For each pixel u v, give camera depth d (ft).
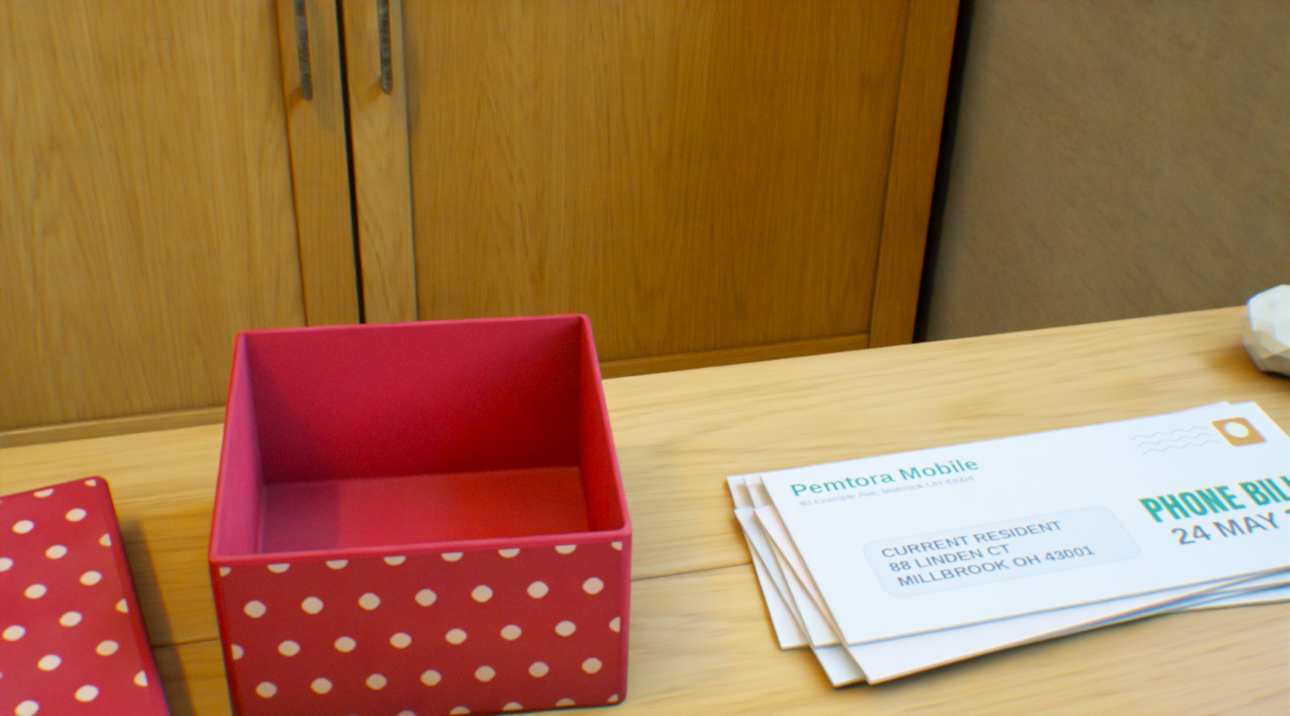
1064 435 2.349
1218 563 2.120
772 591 2.094
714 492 2.274
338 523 2.169
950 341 2.623
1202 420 2.393
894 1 5.501
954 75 5.885
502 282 5.720
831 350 6.222
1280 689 1.982
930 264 6.293
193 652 1.974
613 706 1.925
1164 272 4.635
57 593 1.918
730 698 1.942
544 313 5.834
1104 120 4.872
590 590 1.817
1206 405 2.495
